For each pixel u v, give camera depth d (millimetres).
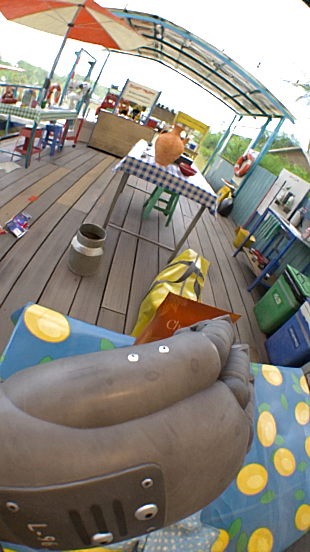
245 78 2595
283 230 1960
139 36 1569
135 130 3533
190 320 177
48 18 1317
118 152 3824
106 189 2560
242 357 90
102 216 2046
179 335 64
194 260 1468
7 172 1937
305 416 343
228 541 114
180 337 62
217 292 1935
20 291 1091
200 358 55
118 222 2085
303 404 370
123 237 1929
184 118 3365
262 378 392
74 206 1972
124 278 1551
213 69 3291
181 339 60
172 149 1323
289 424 315
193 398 51
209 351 57
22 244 1342
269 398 356
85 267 1352
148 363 51
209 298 1814
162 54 3656
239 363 82
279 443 274
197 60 3112
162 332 180
